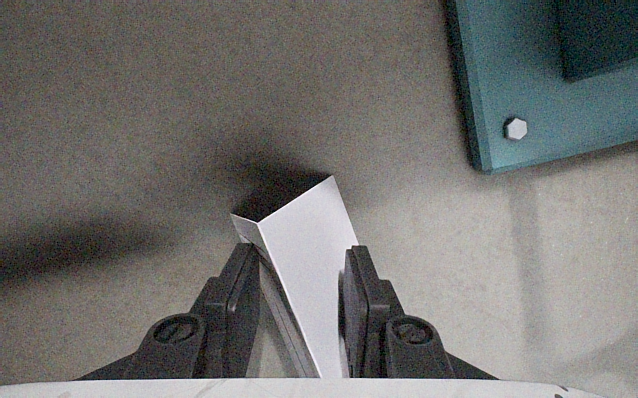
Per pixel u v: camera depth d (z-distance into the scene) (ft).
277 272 0.295
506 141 0.483
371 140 0.517
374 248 0.542
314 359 0.309
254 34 0.485
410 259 0.548
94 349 0.539
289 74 0.495
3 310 0.521
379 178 0.526
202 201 0.515
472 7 0.453
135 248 0.519
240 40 0.485
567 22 0.445
